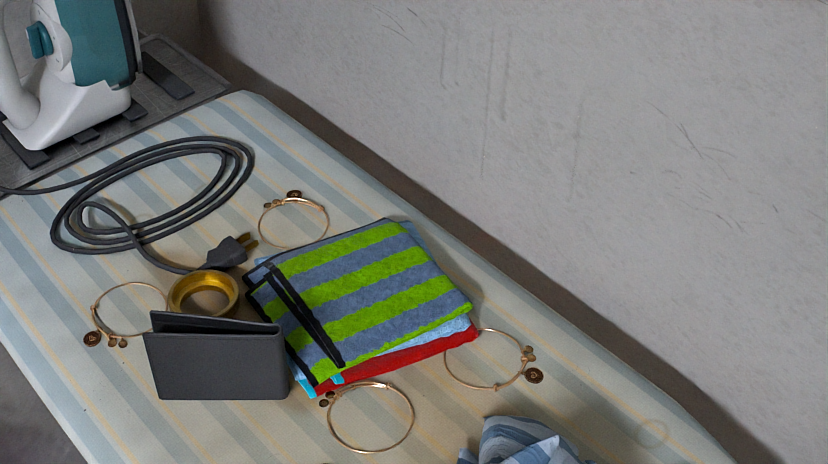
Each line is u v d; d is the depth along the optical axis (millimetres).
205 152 958
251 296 810
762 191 676
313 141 989
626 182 782
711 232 733
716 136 687
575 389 754
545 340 791
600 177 803
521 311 815
